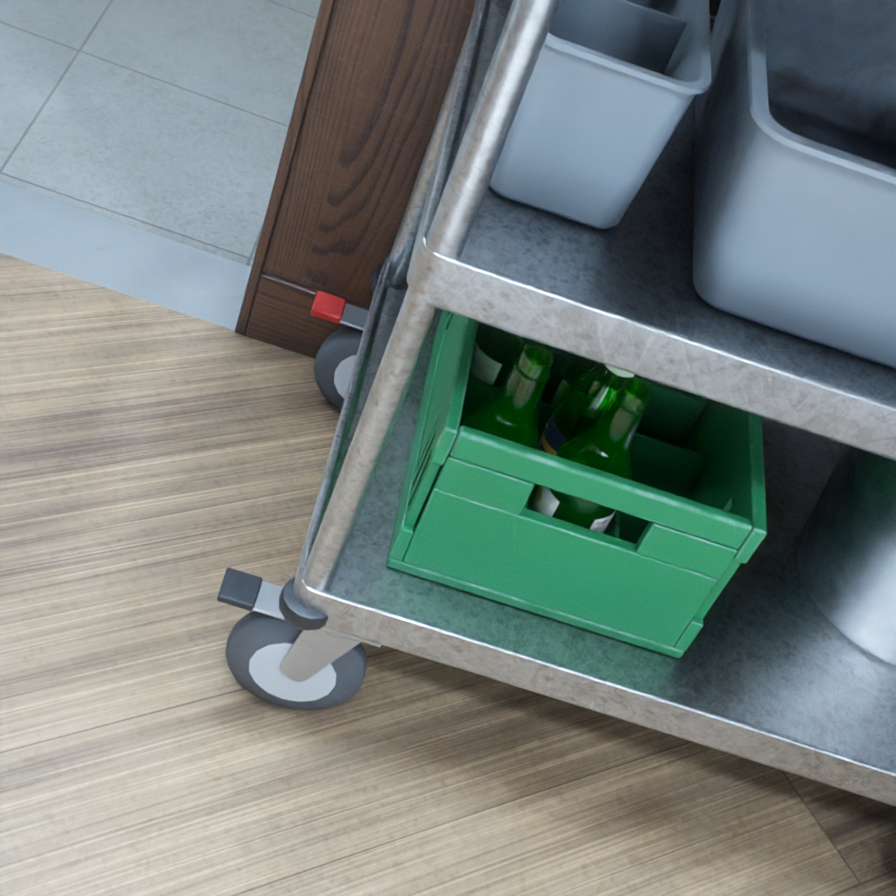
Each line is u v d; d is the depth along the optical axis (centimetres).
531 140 99.0
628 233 104.9
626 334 94.3
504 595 122.9
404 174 147.7
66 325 156.2
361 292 158.3
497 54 83.3
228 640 125.7
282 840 121.9
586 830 132.0
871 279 97.0
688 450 131.9
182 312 163.3
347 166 147.9
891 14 120.6
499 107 84.8
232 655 126.1
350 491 107.5
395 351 98.2
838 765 121.3
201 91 194.6
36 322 155.1
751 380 95.6
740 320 101.6
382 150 146.2
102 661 128.5
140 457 146.4
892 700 130.2
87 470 143.1
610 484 112.7
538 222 102.3
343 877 121.3
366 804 126.8
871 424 96.8
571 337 95.1
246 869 119.2
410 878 123.2
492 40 118.4
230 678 131.4
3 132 175.5
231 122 191.9
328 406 160.1
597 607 122.3
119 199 173.6
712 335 99.3
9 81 182.8
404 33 137.5
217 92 195.6
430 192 99.0
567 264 99.8
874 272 96.5
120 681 127.7
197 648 132.5
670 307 100.1
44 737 121.8
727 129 102.3
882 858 140.6
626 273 101.3
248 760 126.2
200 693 129.3
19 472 140.4
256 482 148.9
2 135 175.0
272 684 127.4
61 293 159.4
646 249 104.2
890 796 123.1
